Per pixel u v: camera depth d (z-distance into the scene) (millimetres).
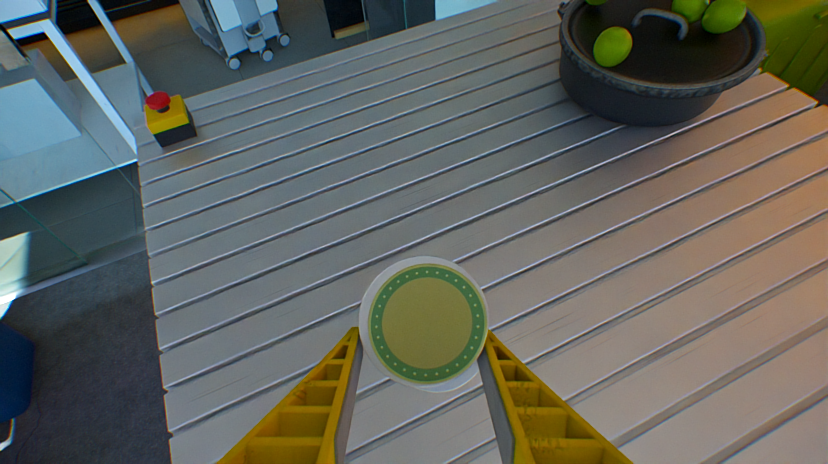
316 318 606
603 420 502
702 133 765
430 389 227
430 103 869
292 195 748
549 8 1052
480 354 195
